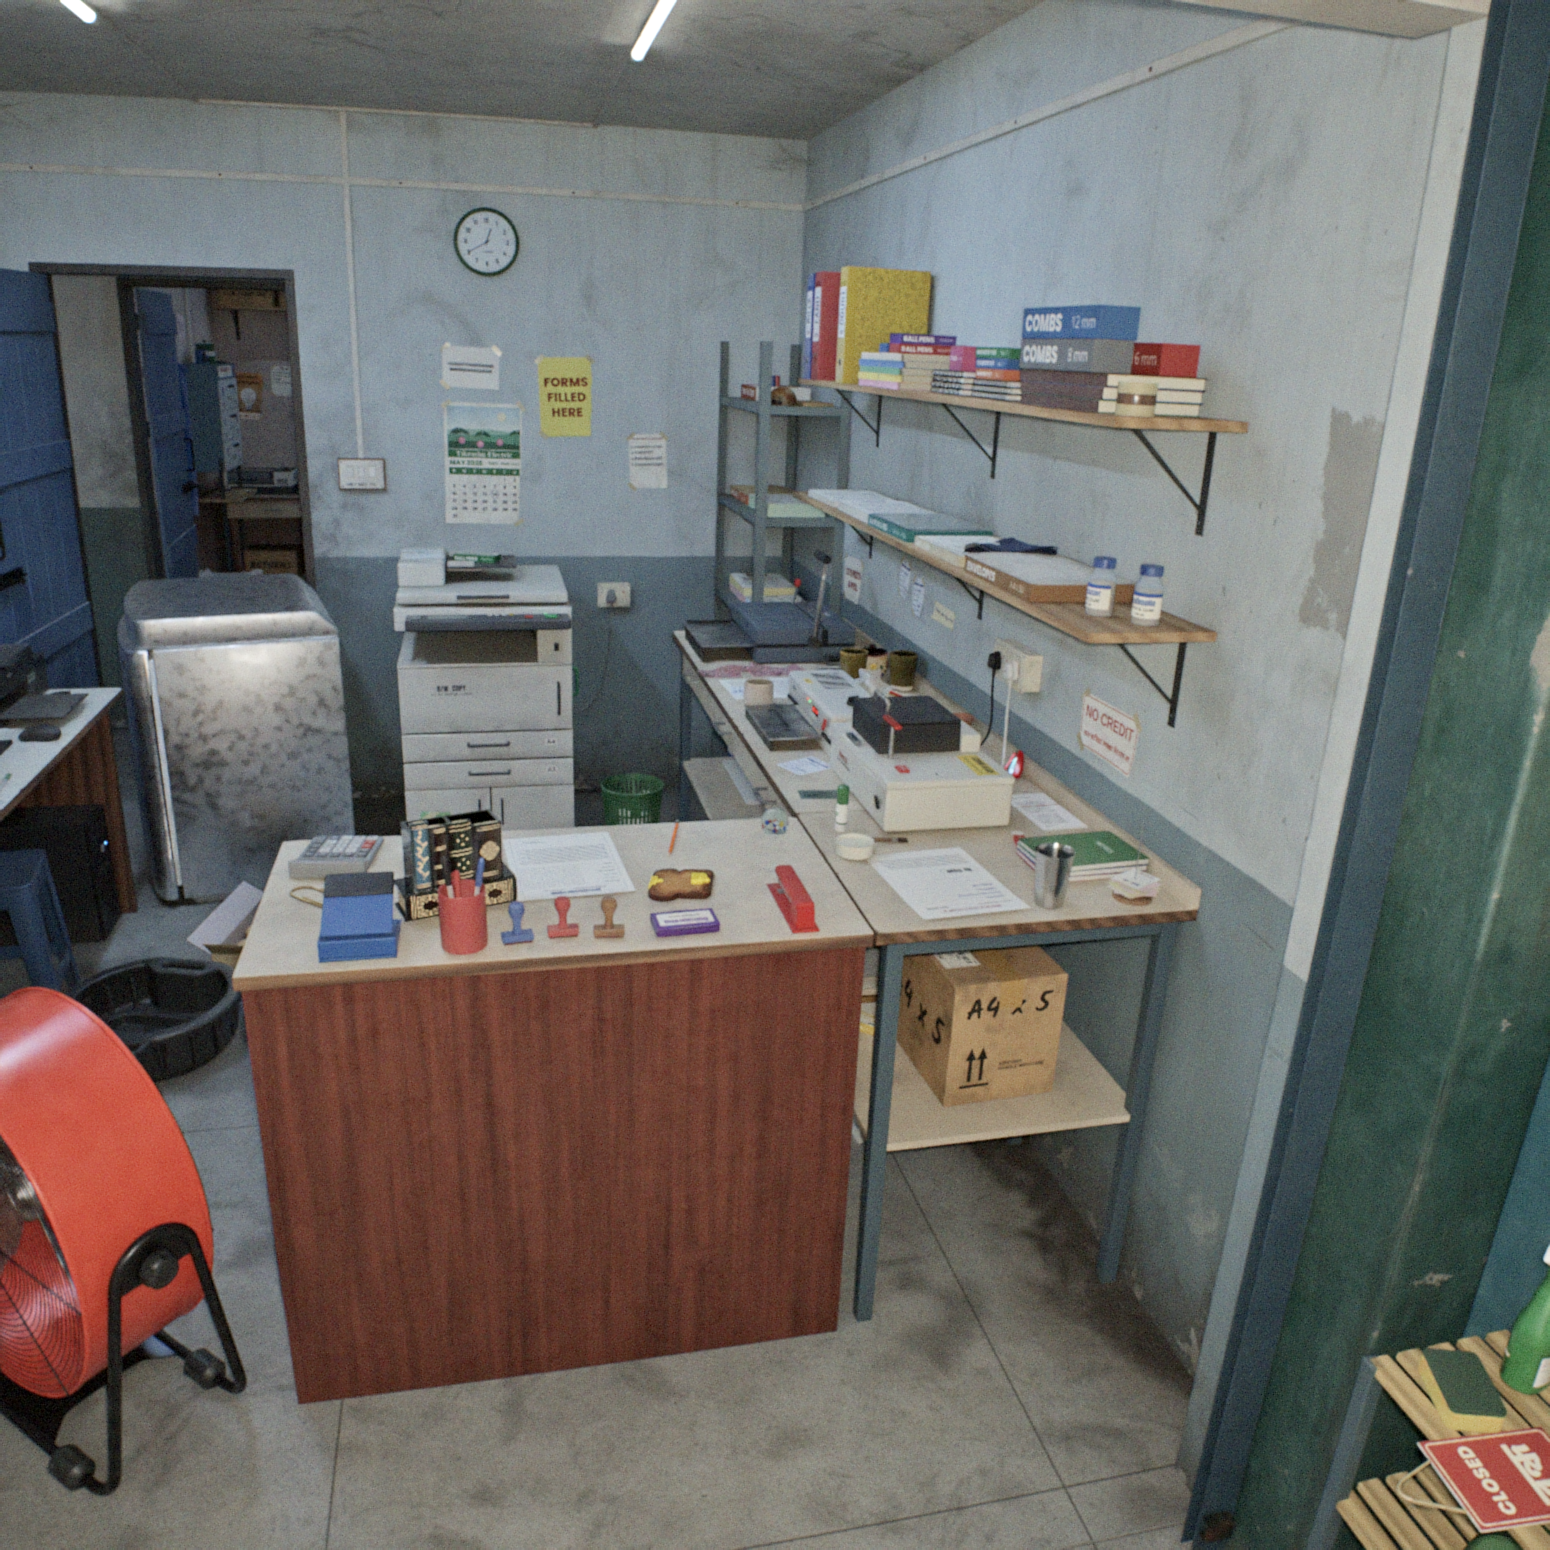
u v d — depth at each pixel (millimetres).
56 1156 1780
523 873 2242
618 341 4657
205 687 3789
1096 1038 2615
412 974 1900
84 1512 1897
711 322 4713
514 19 2974
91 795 3775
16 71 3627
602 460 4790
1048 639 2772
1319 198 1805
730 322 4729
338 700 3985
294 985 1861
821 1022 2115
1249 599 2029
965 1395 2221
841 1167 2230
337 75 3662
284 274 4312
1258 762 2023
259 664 3839
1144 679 2370
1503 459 1331
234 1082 3062
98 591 5548
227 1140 2837
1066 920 2152
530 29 3068
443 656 4291
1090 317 2039
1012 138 2836
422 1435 2085
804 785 2761
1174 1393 2237
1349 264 1750
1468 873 1407
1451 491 1369
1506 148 1248
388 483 4634
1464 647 1401
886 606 3886
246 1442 2048
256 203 4220
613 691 5109
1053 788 2737
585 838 2412
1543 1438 1313
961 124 3128
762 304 4734
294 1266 2035
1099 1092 2446
